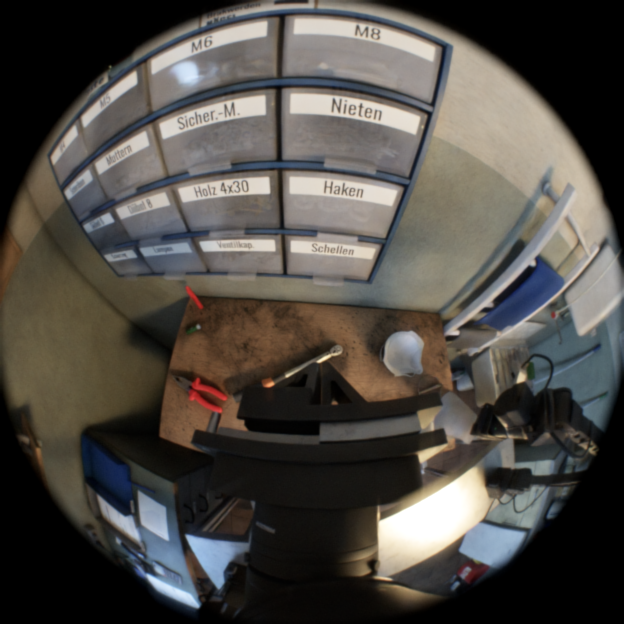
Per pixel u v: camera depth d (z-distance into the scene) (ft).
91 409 1.486
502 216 0.804
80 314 1.510
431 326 1.914
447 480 1.194
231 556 0.675
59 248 0.909
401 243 1.240
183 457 2.385
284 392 0.269
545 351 2.735
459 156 0.596
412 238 1.184
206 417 1.387
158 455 1.986
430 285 1.607
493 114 0.261
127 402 2.458
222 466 0.188
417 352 1.636
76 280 1.373
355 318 1.913
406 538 0.817
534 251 0.692
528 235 0.819
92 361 1.730
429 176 0.767
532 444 0.359
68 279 1.202
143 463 1.444
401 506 1.110
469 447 3.470
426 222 1.046
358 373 1.657
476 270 1.331
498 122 0.284
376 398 1.553
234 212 0.629
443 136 0.532
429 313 1.992
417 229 1.110
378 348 1.775
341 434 0.215
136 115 0.183
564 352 1.933
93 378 1.696
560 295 1.240
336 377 0.379
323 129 0.434
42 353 0.680
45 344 0.760
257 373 1.614
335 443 0.216
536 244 0.656
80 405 1.262
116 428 1.960
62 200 0.470
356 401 0.326
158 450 2.208
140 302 2.148
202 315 1.842
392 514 1.022
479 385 2.624
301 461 0.185
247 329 1.801
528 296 1.086
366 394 1.569
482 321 1.577
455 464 3.280
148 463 1.526
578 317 0.766
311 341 1.780
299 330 1.825
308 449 0.197
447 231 1.067
